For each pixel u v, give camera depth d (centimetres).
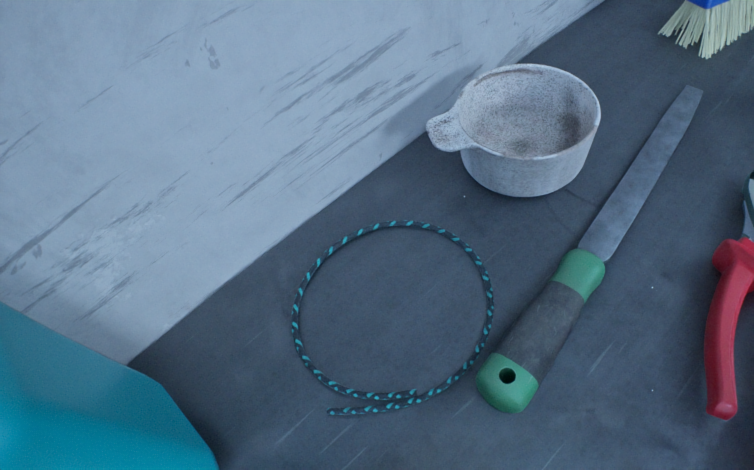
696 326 23.8
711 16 34.0
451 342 24.8
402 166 32.5
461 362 24.2
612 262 26.5
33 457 10.4
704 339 22.4
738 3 35.7
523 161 25.7
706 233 26.9
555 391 22.8
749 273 22.7
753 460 19.8
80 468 12.1
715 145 30.8
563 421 22.0
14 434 9.9
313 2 21.4
